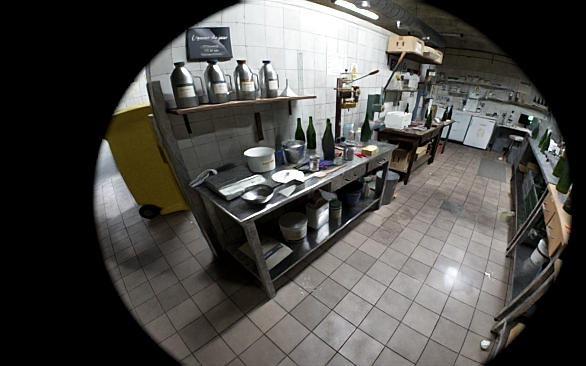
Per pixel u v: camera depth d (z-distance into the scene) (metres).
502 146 4.597
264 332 1.202
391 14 2.057
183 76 0.853
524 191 2.430
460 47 4.379
